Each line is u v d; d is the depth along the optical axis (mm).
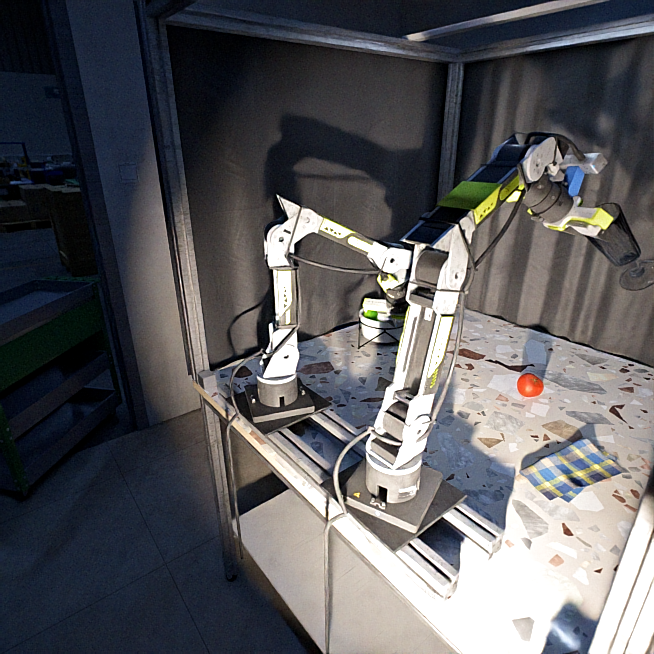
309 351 1418
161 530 1759
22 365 1814
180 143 1014
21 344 1803
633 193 1237
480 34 2237
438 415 1084
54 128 13106
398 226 1638
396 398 755
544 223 841
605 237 809
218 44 1057
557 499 830
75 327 2097
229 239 1228
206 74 1064
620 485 861
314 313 1483
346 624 1184
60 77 1757
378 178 1488
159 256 2158
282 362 991
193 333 1178
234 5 2019
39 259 5842
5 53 12090
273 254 899
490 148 1525
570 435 1007
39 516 1831
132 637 1381
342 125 1349
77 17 1695
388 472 723
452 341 1477
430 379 707
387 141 1465
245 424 1058
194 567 1605
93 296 2242
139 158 1973
